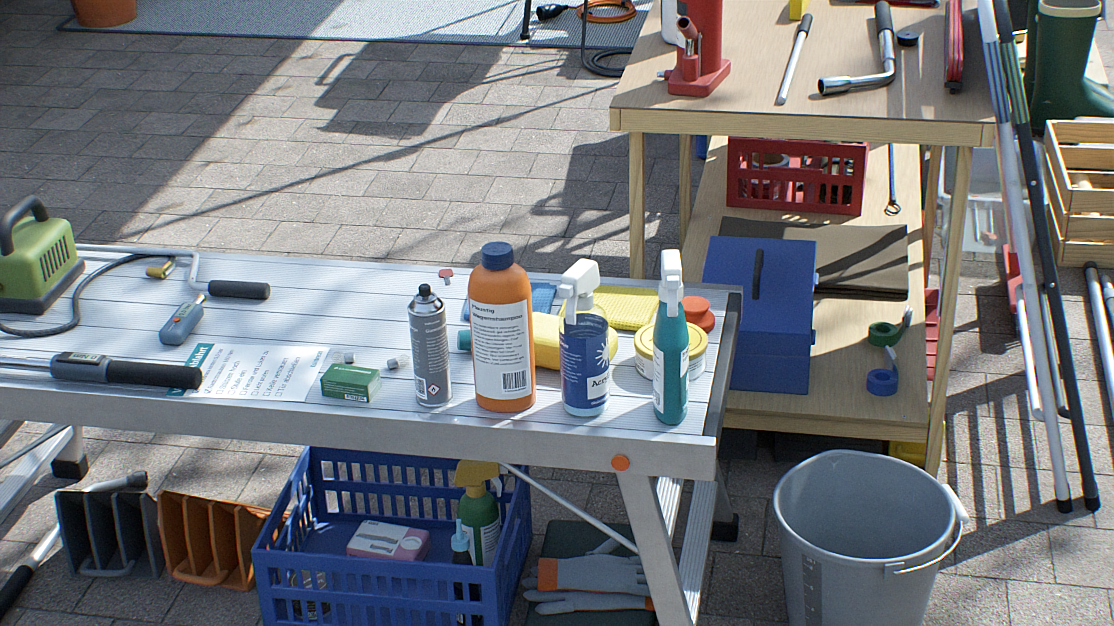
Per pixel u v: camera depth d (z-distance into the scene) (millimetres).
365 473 2639
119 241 3724
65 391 2195
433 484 2626
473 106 4403
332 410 2123
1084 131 3658
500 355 2049
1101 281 3325
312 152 4156
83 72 4777
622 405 2107
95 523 2560
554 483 2785
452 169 4022
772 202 3329
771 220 3296
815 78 2456
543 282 2427
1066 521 2631
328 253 3625
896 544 2430
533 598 2438
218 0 5354
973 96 2364
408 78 4621
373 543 2576
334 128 4299
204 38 5014
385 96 4499
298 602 2459
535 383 2103
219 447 2927
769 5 2781
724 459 2829
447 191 3904
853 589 2216
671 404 2036
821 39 2614
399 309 2368
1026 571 2520
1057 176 3469
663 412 2048
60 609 2529
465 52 4803
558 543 2580
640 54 2584
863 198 3374
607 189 3878
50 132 4354
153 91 4608
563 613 2425
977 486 2728
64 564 2633
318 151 4161
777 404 2667
